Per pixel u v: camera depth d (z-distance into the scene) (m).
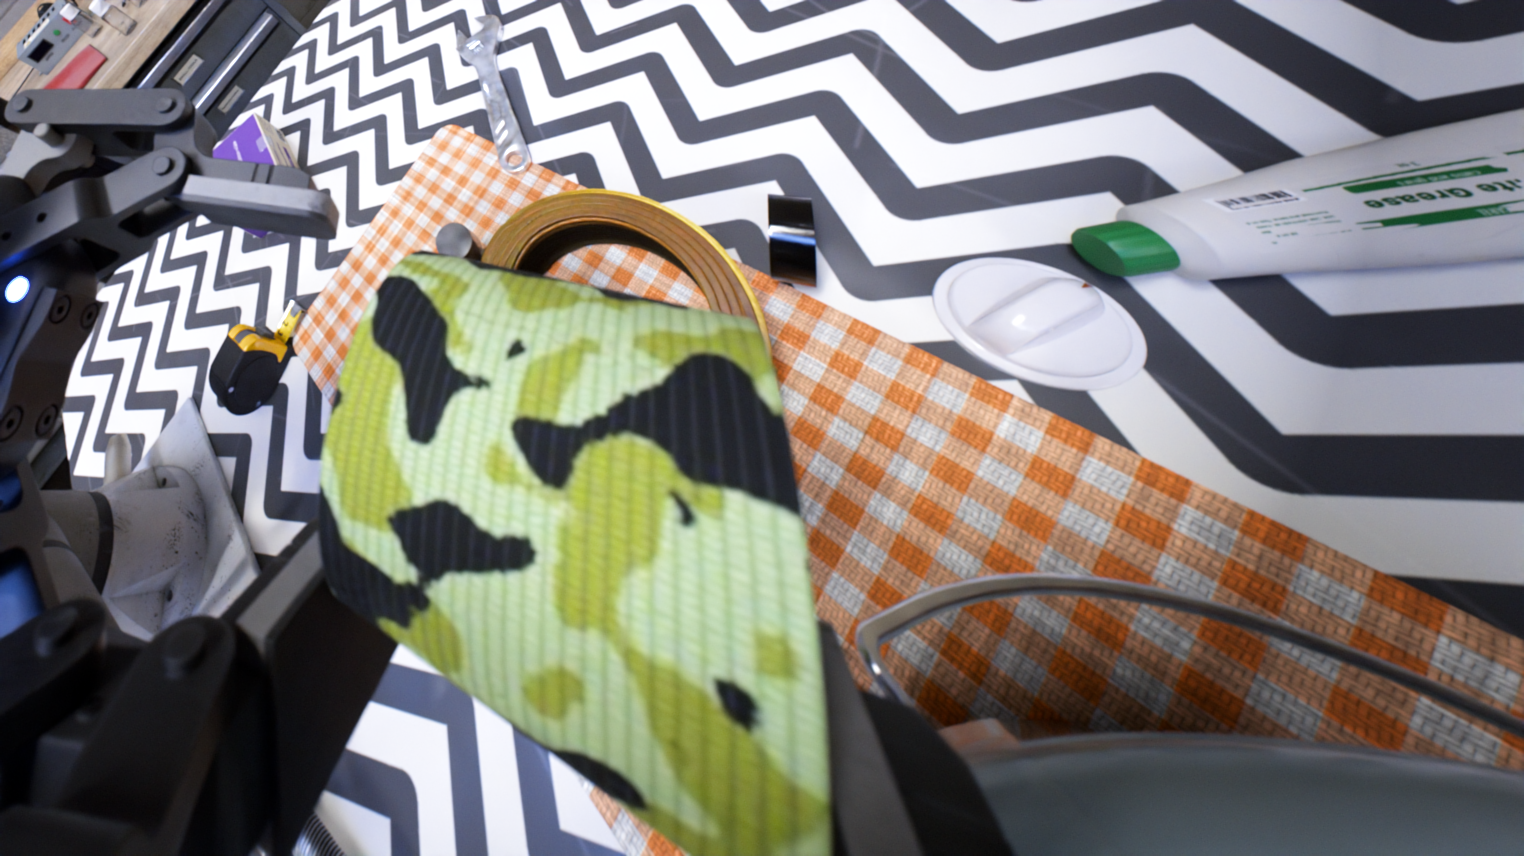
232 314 0.549
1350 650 0.088
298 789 0.060
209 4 0.989
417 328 0.071
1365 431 0.182
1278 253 0.196
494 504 0.054
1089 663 0.187
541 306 0.070
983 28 0.307
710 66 0.392
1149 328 0.218
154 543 0.387
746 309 0.259
